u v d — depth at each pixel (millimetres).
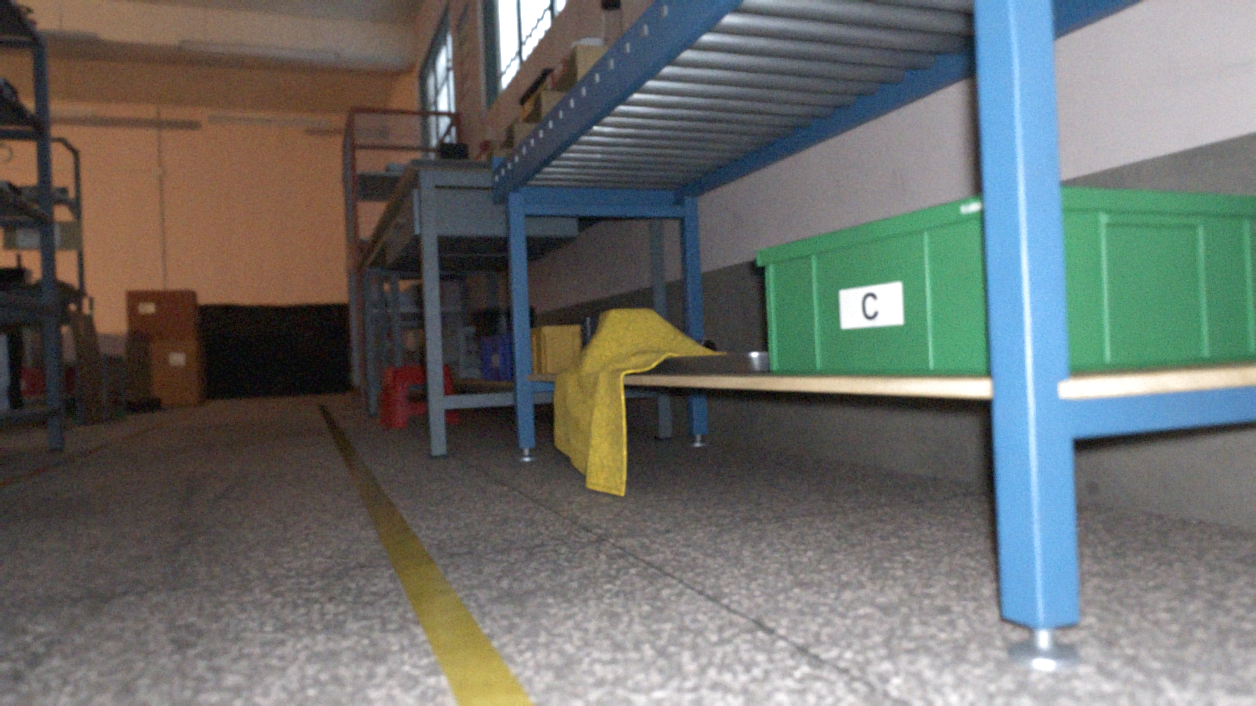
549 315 4117
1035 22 660
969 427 1548
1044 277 658
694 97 1655
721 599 883
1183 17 1150
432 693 663
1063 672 649
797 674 669
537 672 698
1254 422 1081
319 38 7841
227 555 1203
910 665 677
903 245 940
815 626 784
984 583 899
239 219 10445
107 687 705
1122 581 883
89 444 3436
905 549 1065
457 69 6137
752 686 649
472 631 809
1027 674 648
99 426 4580
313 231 10728
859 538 1138
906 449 1712
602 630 799
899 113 1699
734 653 723
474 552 1155
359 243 5743
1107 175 1263
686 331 2400
